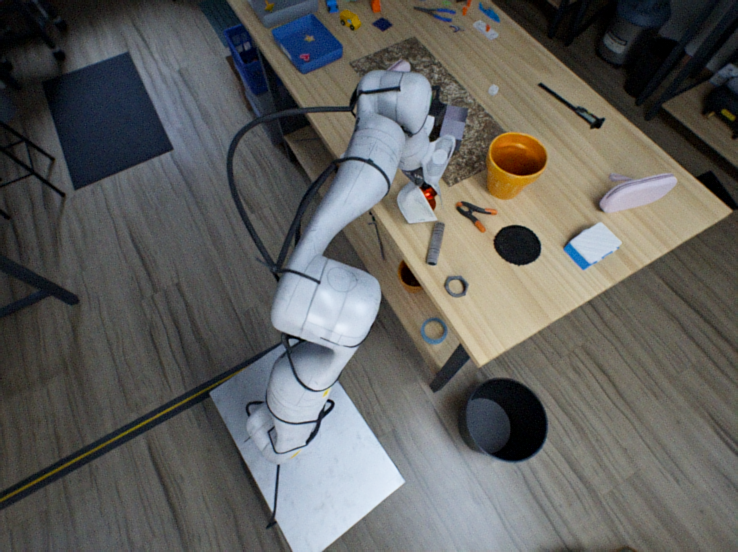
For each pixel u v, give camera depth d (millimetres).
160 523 1549
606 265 979
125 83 2579
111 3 2949
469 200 1068
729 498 1539
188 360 1815
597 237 962
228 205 2167
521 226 1028
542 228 1027
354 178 468
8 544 1532
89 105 2504
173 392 1757
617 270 972
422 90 526
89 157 2326
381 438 1658
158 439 1677
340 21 1381
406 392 1733
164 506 1573
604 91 2456
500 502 1551
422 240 1020
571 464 1601
